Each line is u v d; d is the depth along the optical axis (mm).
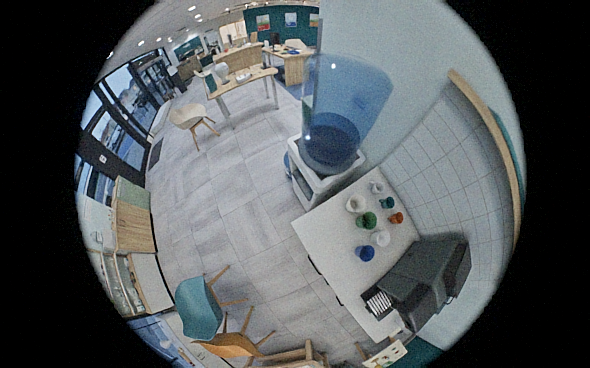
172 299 700
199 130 1988
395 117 422
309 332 799
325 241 508
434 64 139
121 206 556
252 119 2013
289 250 1264
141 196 1150
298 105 2143
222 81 1306
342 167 565
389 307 320
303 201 1207
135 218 809
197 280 695
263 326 824
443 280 148
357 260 468
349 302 382
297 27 3040
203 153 1761
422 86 234
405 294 219
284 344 685
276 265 1193
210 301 525
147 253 812
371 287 392
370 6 130
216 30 3027
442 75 138
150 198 1406
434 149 295
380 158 630
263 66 1497
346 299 390
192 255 1144
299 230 528
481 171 114
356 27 263
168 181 1559
